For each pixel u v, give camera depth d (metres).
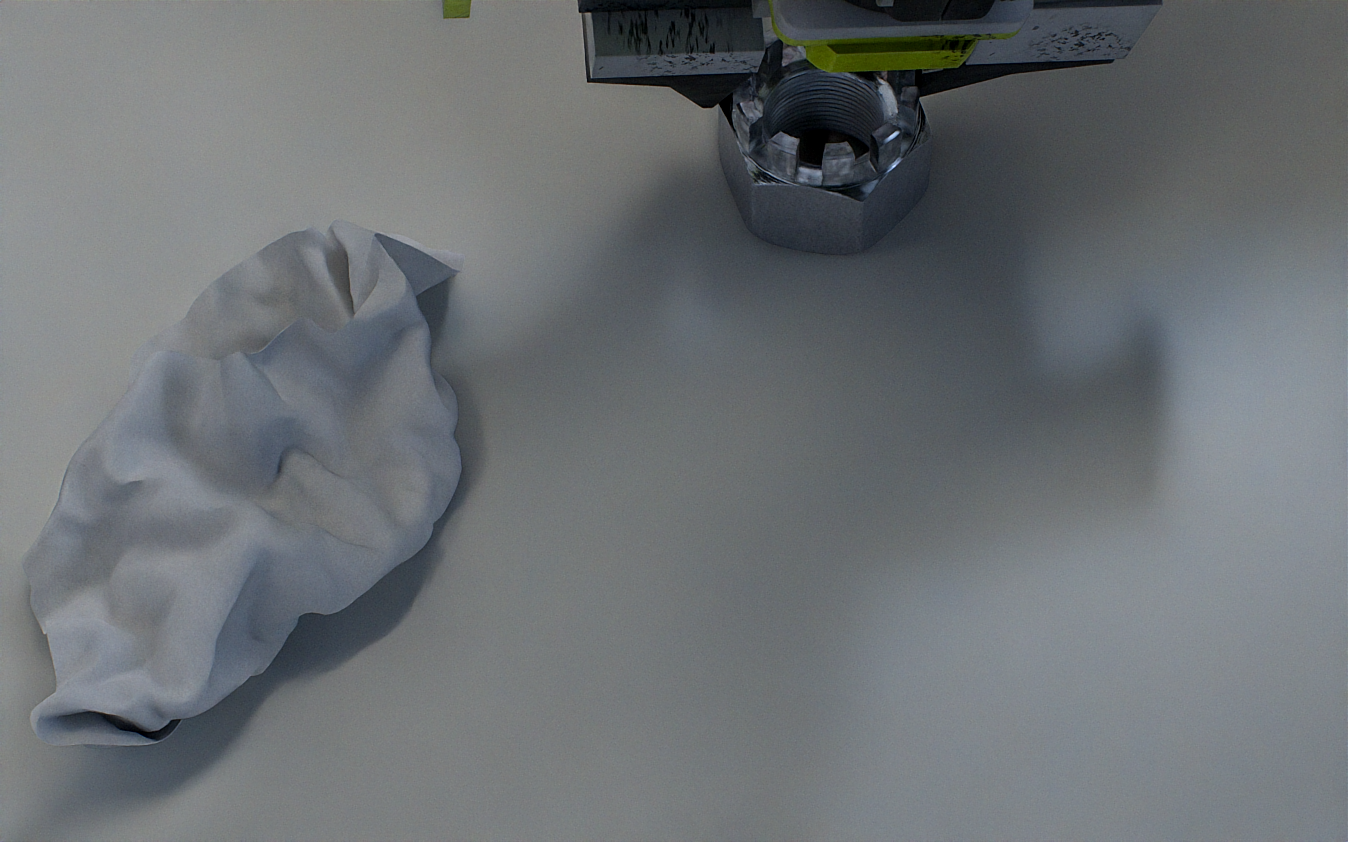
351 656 0.540
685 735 0.528
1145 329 0.585
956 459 0.566
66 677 0.516
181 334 0.580
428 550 0.555
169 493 0.532
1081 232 0.602
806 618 0.543
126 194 0.614
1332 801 0.517
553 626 0.543
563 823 0.517
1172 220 0.604
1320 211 0.604
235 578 0.517
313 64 0.637
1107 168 0.613
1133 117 0.622
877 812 0.517
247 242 0.605
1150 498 0.559
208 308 0.577
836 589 0.547
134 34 0.645
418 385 0.553
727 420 0.573
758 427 0.572
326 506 0.544
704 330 0.588
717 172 0.615
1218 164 0.613
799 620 0.543
